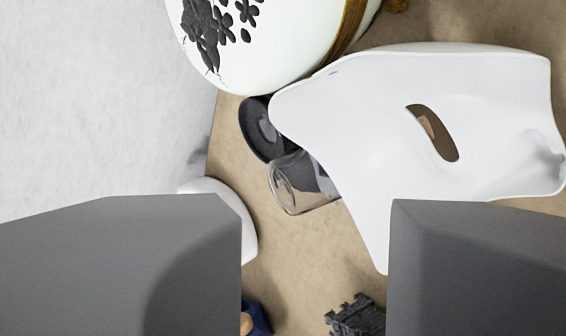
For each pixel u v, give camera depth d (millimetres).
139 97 621
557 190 387
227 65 397
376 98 415
